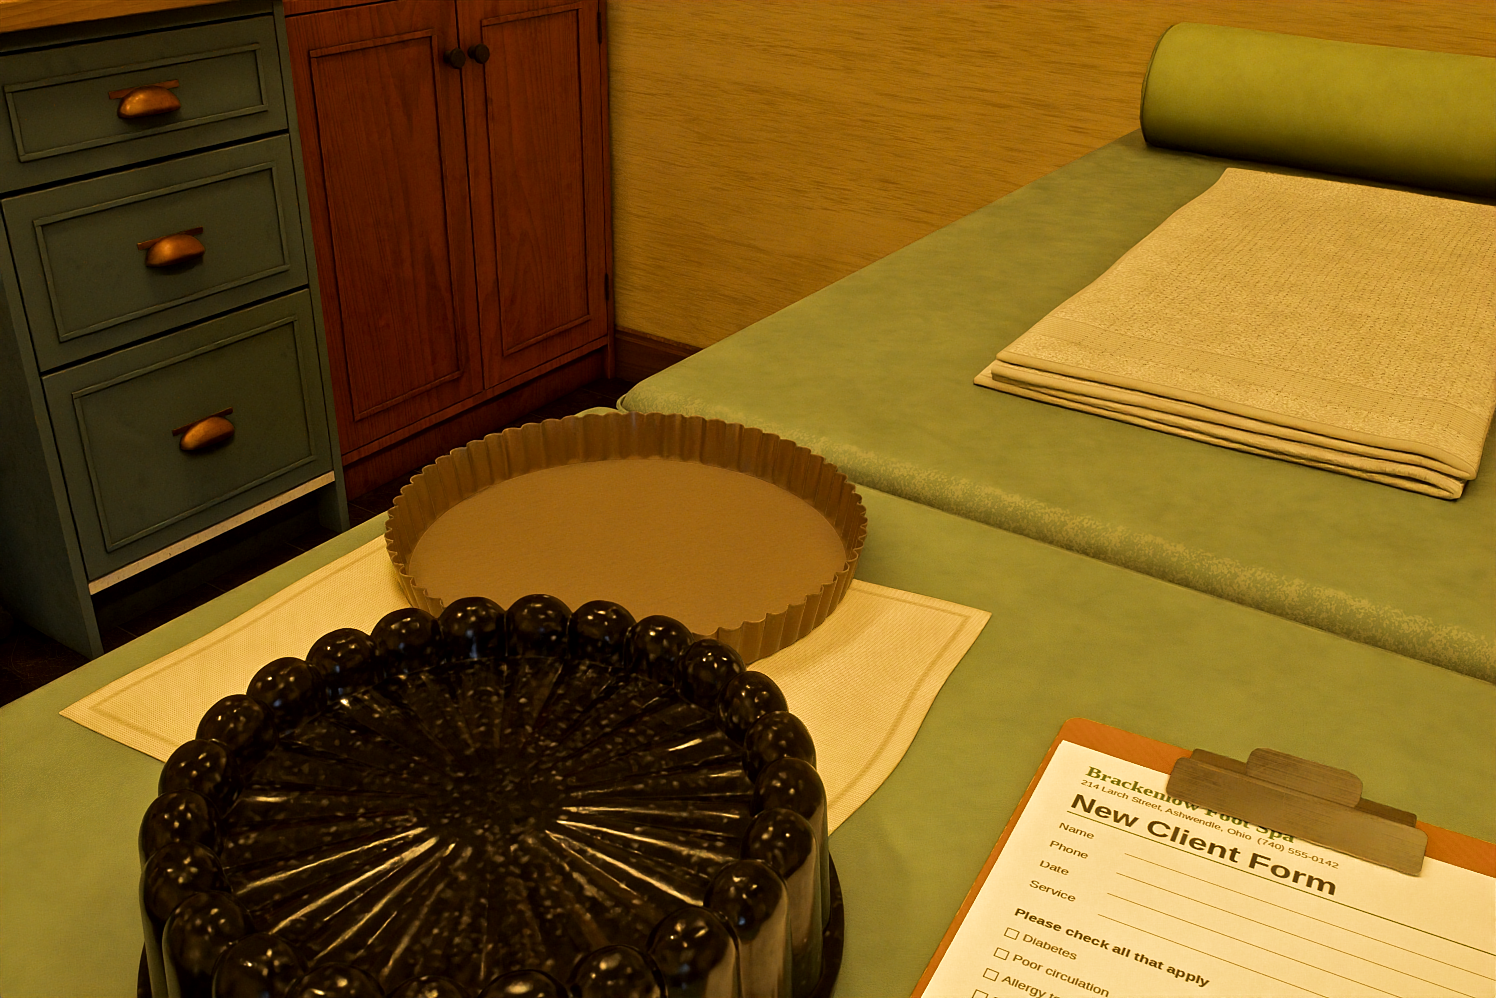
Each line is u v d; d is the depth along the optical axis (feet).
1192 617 2.613
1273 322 3.821
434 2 7.335
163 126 6.015
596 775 1.868
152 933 1.611
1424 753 2.267
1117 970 1.829
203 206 6.302
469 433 8.609
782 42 7.919
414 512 2.804
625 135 8.800
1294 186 4.985
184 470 6.615
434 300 7.942
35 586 6.542
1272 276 4.165
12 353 5.819
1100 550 2.917
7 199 5.557
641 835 1.765
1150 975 1.822
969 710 2.344
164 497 6.564
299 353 6.974
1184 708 2.361
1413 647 2.619
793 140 8.123
